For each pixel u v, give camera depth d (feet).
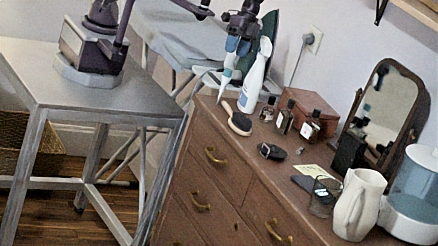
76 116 10.808
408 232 8.638
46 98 10.690
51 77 11.273
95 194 13.150
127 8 10.687
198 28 12.588
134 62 12.560
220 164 9.986
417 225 8.605
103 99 11.146
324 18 11.304
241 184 9.598
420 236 8.644
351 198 8.286
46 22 14.017
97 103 10.989
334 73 11.033
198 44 11.984
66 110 10.720
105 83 11.405
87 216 13.526
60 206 13.554
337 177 9.607
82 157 15.124
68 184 13.245
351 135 9.587
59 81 11.236
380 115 9.768
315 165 9.708
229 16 10.537
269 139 9.973
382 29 10.378
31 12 13.863
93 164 13.300
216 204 9.976
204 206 10.079
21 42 11.995
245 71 11.152
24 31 13.949
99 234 13.186
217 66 11.474
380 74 9.871
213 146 10.123
